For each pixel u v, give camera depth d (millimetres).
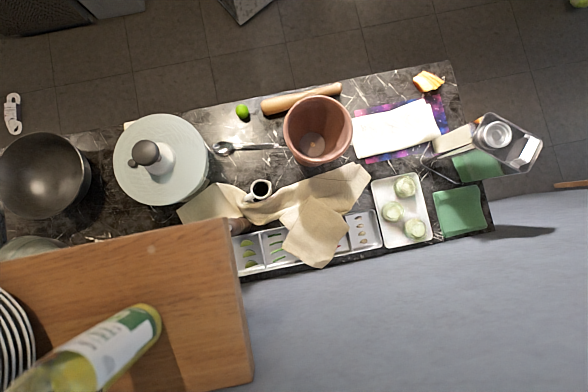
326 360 326
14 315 290
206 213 840
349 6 1868
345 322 419
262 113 873
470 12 1864
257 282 808
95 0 1698
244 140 865
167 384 309
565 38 1847
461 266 573
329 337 382
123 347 240
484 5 1868
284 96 829
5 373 262
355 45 1843
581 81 1820
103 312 316
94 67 1829
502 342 293
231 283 319
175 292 318
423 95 878
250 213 806
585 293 360
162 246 323
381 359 306
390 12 1864
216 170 857
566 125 1793
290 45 1843
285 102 826
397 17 1861
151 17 1861
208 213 840
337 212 817
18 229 840
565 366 241
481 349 288
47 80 1822
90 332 236
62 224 842
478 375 252
